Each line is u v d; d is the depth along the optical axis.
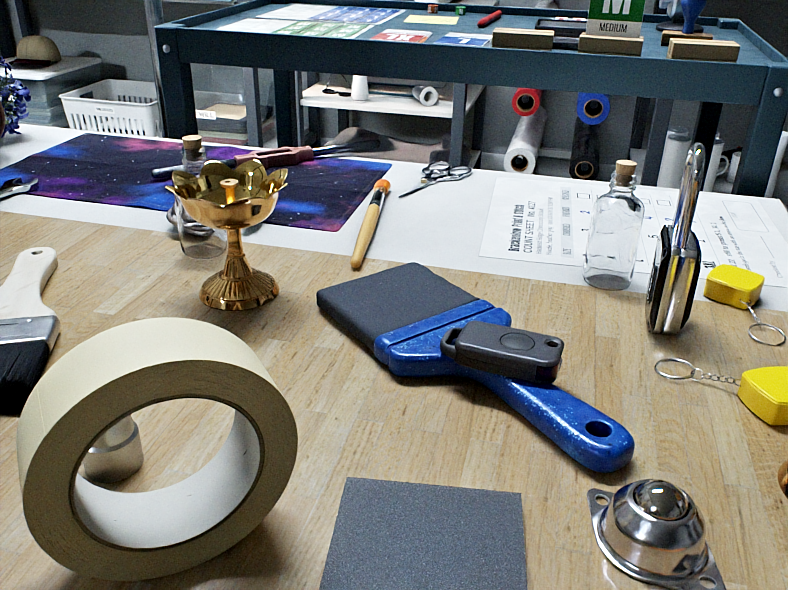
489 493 0.365
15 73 2.880
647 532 0.329
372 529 0.342
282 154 0.833
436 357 0.461
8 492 0.372
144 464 0.393
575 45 0.876
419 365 0.461
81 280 0.579
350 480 0.371
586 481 0.389
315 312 0.542
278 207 0.726
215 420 0.427
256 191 0.559
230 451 0.351
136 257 0.618
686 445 0.417
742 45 0.937
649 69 0.783
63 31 3.342
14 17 3.370
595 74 0.798
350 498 0.360
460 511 0.353
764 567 0.340
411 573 0.320
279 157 0.832
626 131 2.938
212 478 0.349
